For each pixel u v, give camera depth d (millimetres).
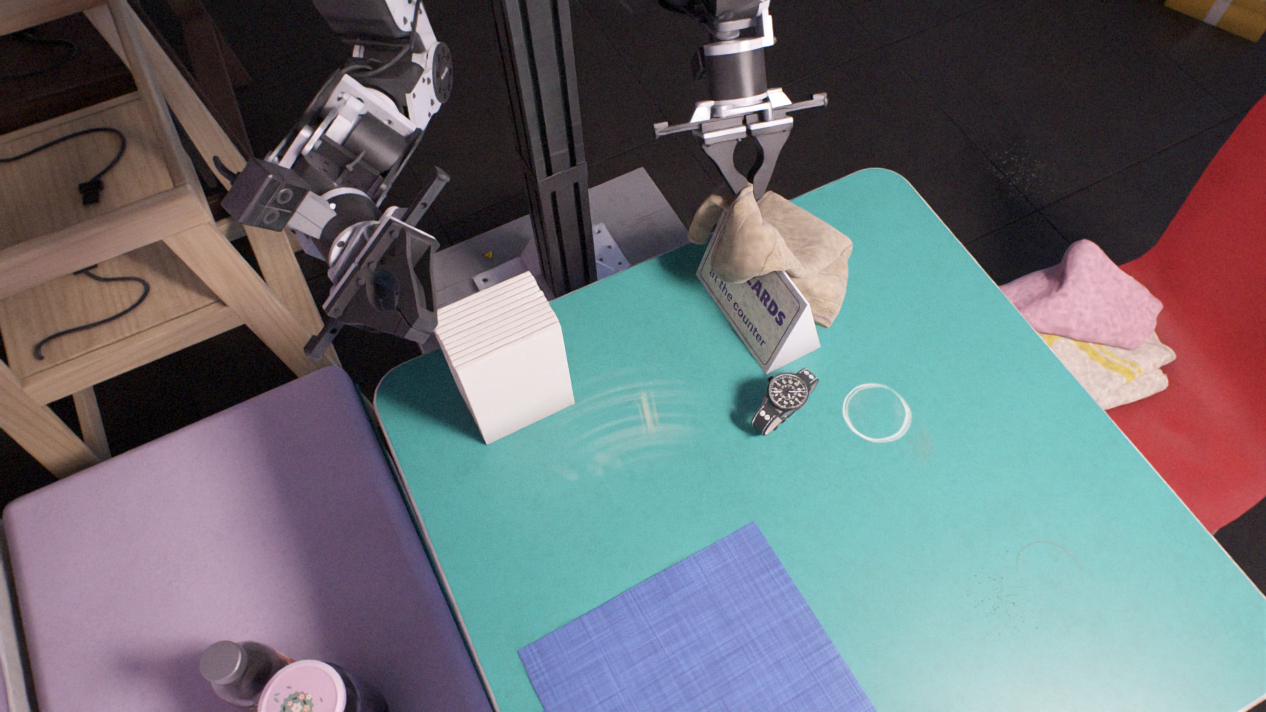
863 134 2119
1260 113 1137
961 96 2178
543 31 843
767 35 834
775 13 2325
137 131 1472
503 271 1342
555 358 838
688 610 827
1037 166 2068
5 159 1434
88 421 1594
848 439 912
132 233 1119
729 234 894
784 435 915
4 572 1183
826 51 2256
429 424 922
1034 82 2199
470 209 2015
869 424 920
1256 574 1604
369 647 1099
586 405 932
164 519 1181
